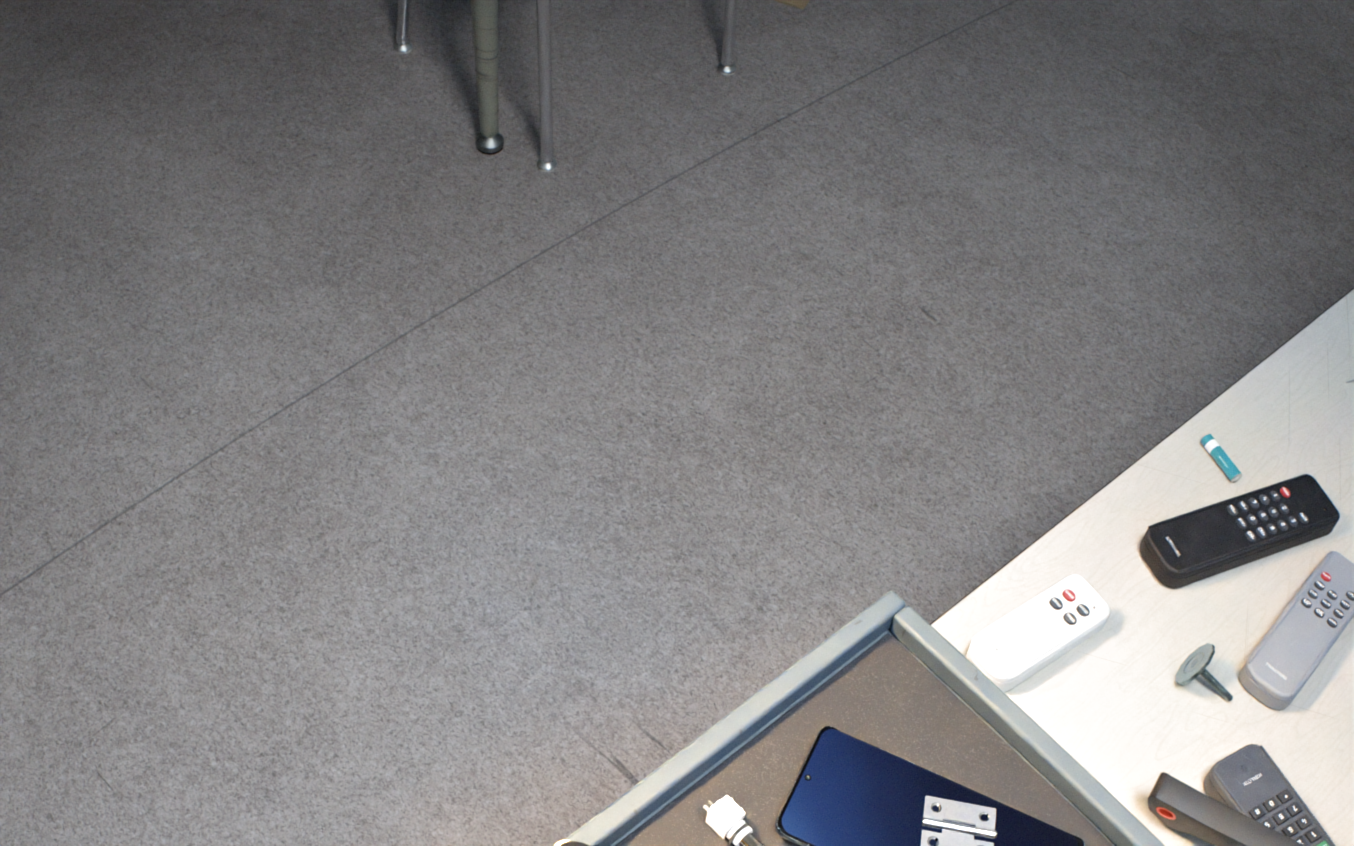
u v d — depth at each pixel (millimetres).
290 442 2188
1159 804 1077
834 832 913
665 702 2023
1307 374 1296
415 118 2476
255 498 2148
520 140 2454
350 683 2028
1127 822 916
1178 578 1180
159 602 2077
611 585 2095
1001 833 917
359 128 2465
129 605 2074
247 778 1971
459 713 2012
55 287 2316
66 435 2194
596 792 1970
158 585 2088
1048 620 1153
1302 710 1153
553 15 2598
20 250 2352
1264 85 2597
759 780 939
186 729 1998
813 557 2119
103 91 2515
